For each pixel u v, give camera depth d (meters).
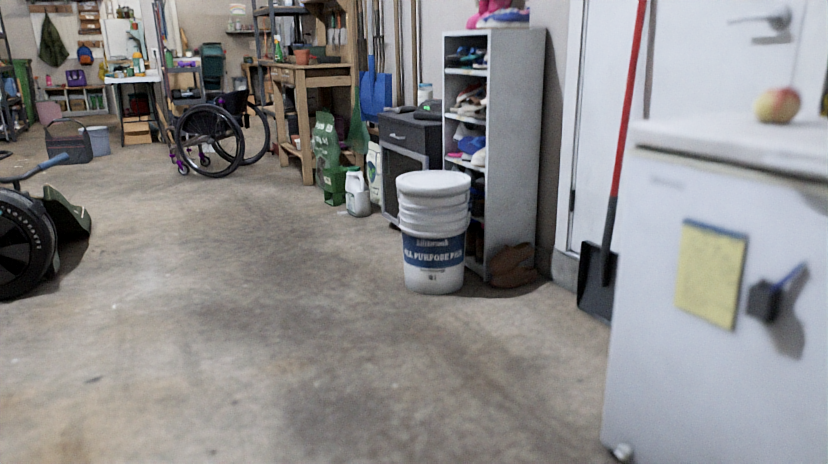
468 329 2.167
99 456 1.532
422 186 2.306
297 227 3.414
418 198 2.332
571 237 2.449
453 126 2.734
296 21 5.605
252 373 1.905
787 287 0.992
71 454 1.542
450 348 2.035
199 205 3.929
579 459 1.486
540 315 2.265
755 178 1.013
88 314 2.352
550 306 2.340
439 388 1.802
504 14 2.294
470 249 2.704
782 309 1.006
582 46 2.209
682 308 1.197
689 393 1.221
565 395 1.754
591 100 2.213
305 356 2.002
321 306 2.381
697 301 1.160
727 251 1.081
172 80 7.504
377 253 2.967
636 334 1.335
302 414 1.689
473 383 1.825
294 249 3.049
